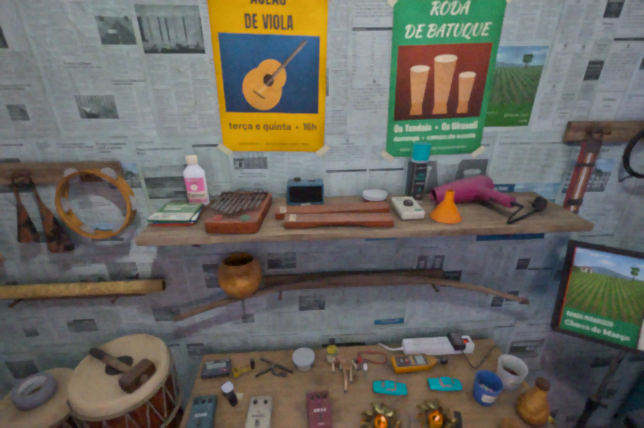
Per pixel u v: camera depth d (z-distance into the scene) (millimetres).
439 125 957
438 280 1112
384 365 1226
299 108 908
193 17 797
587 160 980
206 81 863
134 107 878
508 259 1197
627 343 1034
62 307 1151
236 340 1280
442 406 1061
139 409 990
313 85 884
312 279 1082
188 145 934
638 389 1565
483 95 928
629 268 1047
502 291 1265
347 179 1014
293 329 1275
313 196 937
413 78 894
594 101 960
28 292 1044
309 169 991
